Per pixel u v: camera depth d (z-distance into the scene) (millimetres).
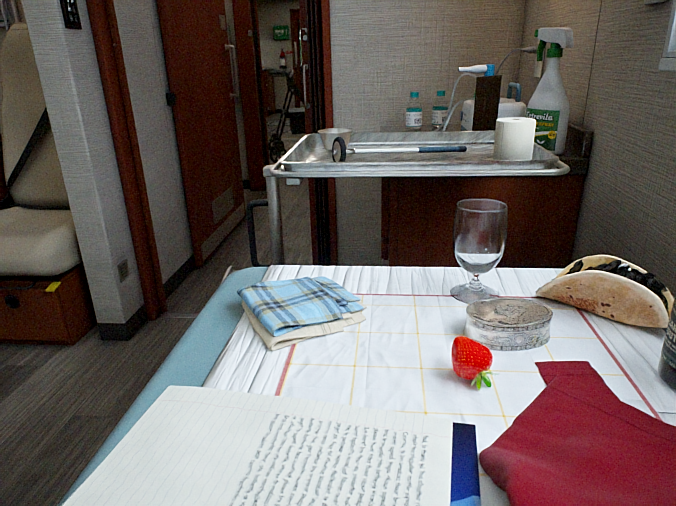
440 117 1588
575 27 1197
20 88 2250
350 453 403
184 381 510
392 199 1190
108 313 2085
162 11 2351
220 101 3127
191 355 555
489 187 1156
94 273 2020
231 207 3351
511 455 371
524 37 1650
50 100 1774
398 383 489
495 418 438
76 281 2119
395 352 539
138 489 377
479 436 418
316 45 1732
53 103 1777
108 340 2135
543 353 529
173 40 2443
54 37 1692
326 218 2002
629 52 926
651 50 848
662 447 392
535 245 1196
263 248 3110
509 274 718
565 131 1109
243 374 513
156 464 400
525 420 431
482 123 1186
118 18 2029
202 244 2843
